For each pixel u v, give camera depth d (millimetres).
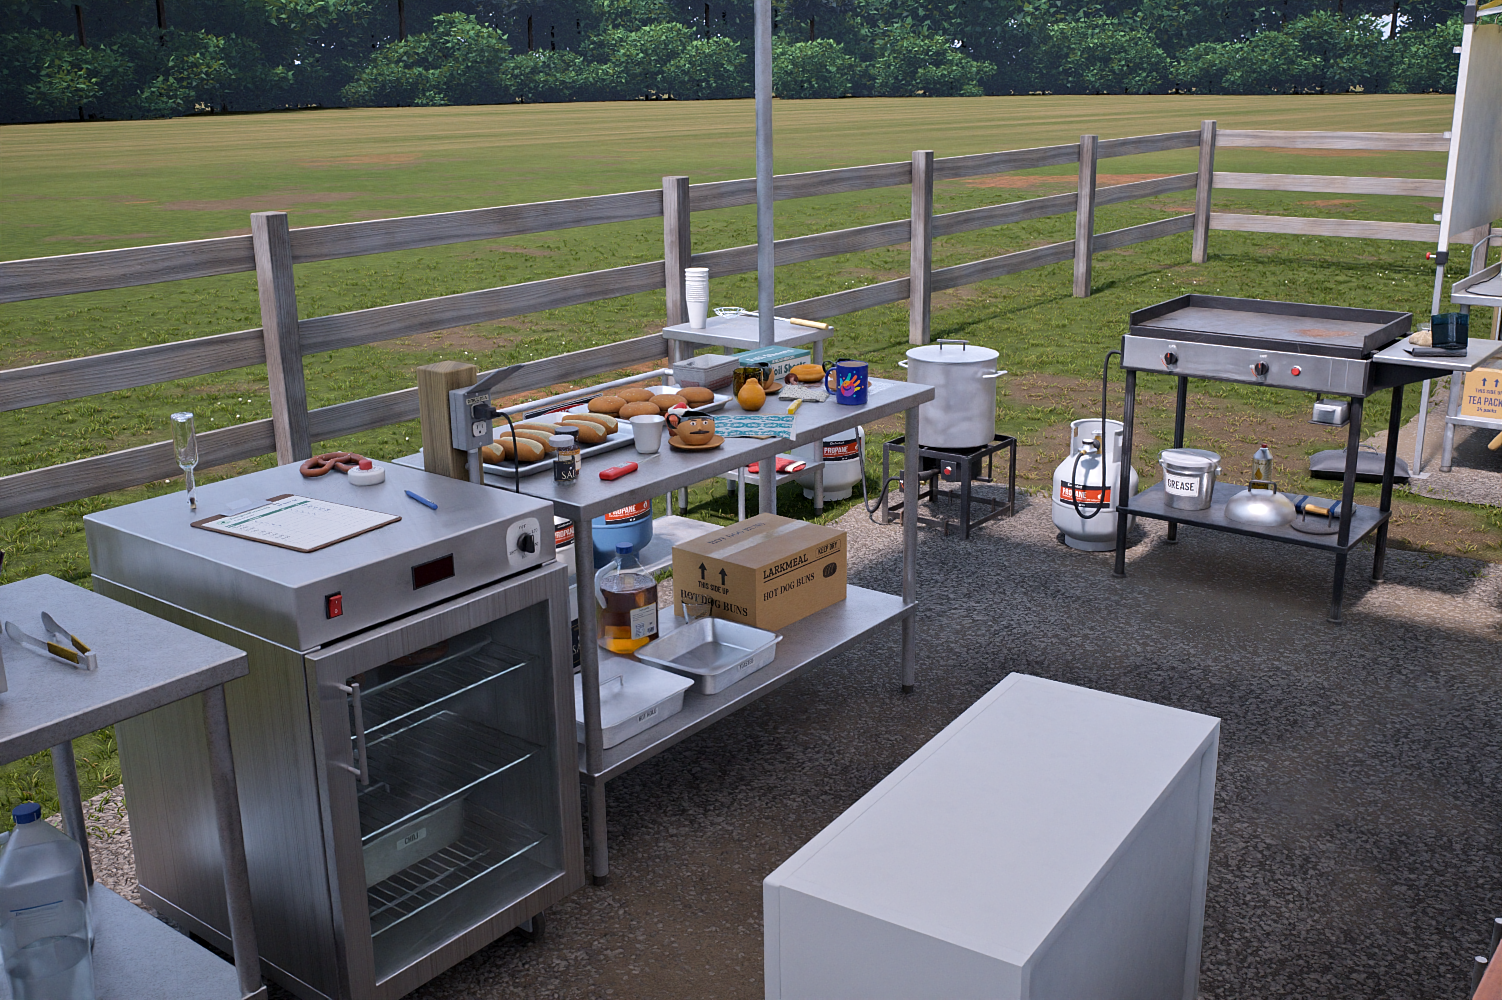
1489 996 1390
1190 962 2351
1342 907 3101
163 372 5330
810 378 3991
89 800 3599
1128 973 2080
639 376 5492
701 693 3519
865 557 5333
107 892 2761
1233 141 12566
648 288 7338
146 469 5339
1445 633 4564
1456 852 3310
